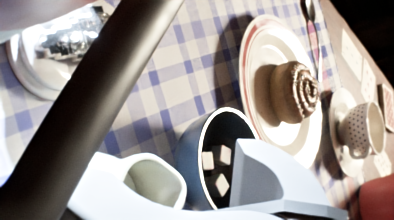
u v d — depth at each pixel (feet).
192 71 1.688
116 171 0.999
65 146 0.399
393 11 10.927
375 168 2.975
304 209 0.613
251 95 1.916
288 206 0.618
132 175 1.156
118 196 0.636
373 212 2.578
